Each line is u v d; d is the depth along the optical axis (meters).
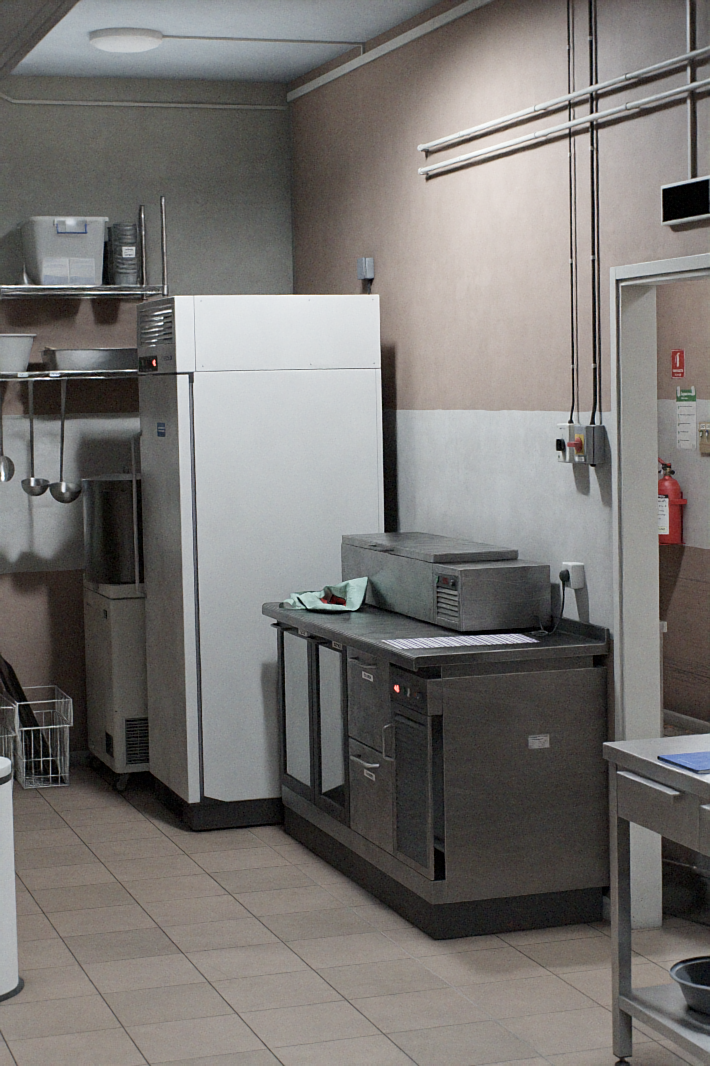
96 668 9.175
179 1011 5.752
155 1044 5.466
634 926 6.506
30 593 9.453
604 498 6.528
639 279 6.216
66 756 9.118
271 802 8.154
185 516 7.959
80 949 6.414
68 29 8.136
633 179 6.230
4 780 5.881
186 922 6.712
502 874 6.478
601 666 6.564
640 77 6.154
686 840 4.762
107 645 8.904
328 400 8.114
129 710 8.841
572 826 6.545
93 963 6.254
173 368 7.960
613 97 6.337
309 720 7.602
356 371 8.143
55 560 9.480
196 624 8.008
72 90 9.360
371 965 6.168
